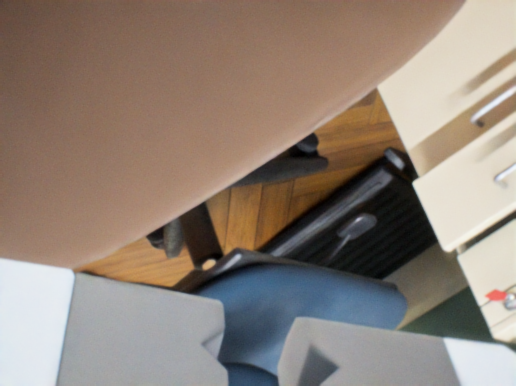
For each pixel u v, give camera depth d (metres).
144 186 0.684
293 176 2.113
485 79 1.808
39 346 0.061
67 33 0.715
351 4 0.634
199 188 0.675
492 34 1.820
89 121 0.702
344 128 2.207
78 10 0.713
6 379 0.058
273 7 0.655
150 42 0.689
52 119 0.713
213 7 0.672
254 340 1.691
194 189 0.675
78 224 0.700
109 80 0.699
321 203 2.430
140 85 0.689
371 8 0.629
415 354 0.070
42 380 0.058
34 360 0.060
